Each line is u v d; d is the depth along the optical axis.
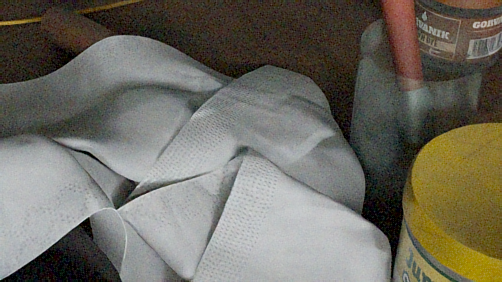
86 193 0.430
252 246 0.488
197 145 0.527
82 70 0.612
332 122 0.572
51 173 0.442
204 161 0.524
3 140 0.459
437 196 0.440
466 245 0.416
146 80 0.587
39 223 0.433
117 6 0.713
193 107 0.552
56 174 0.441
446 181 0.448
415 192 0.440
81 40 0.625
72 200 0.431
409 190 0.444
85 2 0.719
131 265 0.509
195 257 0.485
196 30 0.694
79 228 0.434
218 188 0.517
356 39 0.690
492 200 0.439
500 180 0.449
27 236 0.434
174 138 0.525
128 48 0.605
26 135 0.464
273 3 0.724
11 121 0.608
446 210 0.433
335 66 0.664
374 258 0.484
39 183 0.440
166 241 0.486
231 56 0.671
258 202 0.497
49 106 0.609
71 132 0.547
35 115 0.608
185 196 0.504
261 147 0.538
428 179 0.448
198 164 0.522
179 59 0.603
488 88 0.649
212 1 0.724
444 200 0.438
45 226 0.432
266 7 0.719
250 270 0.482
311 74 0.657
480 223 0.427
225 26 0.699
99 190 0.433
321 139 0.550
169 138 0.529
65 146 0.501
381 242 0.490
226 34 0.691
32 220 0.435
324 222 0.488
